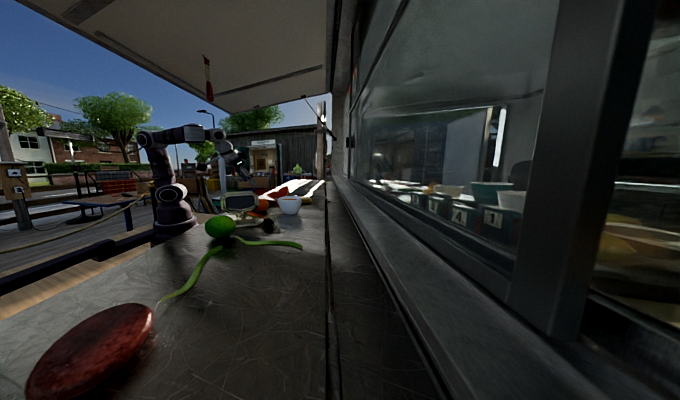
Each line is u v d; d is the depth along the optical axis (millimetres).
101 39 667
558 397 63
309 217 433
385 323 163
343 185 701
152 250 279
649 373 64
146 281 203
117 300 174
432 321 94
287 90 1250
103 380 103
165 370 113
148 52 757
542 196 82
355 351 134
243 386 104
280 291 181
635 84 62
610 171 66
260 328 140
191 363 117
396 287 134
